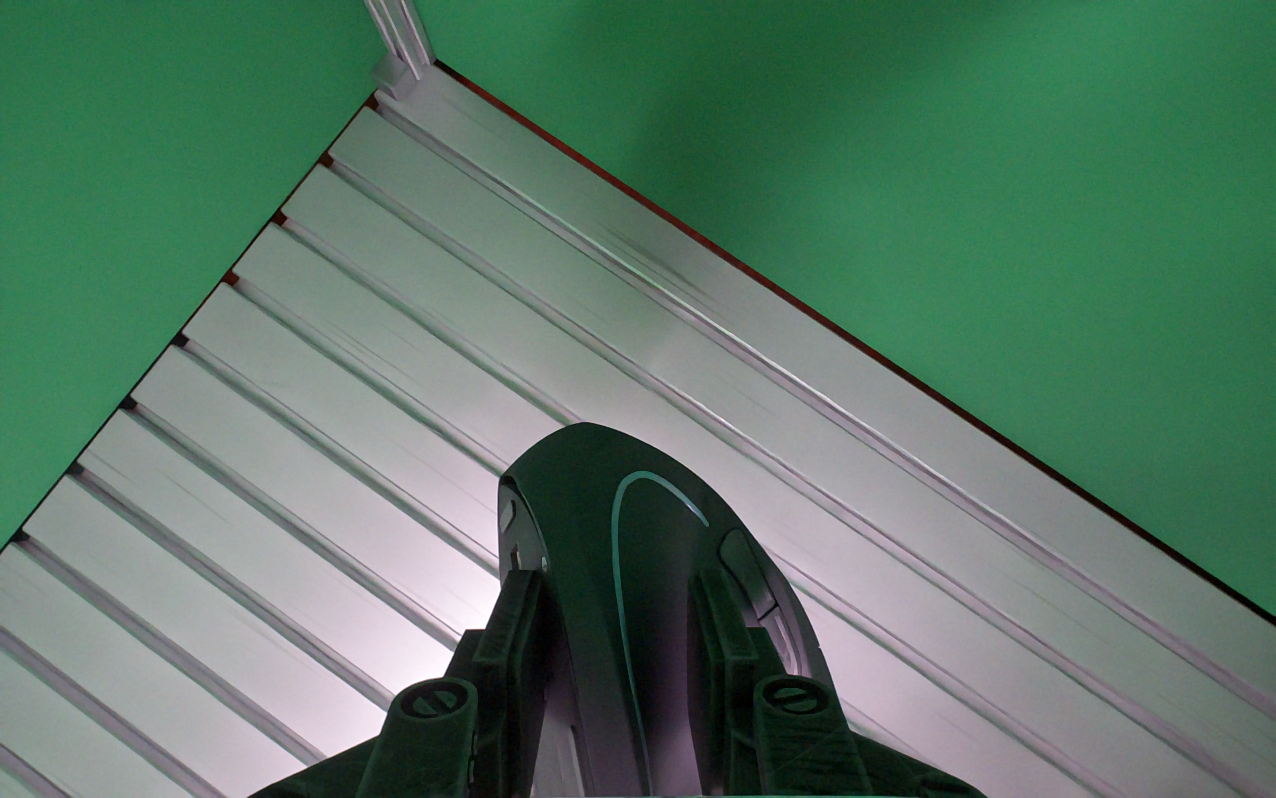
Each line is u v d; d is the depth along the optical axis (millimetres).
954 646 418
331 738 403
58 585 410
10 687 402
